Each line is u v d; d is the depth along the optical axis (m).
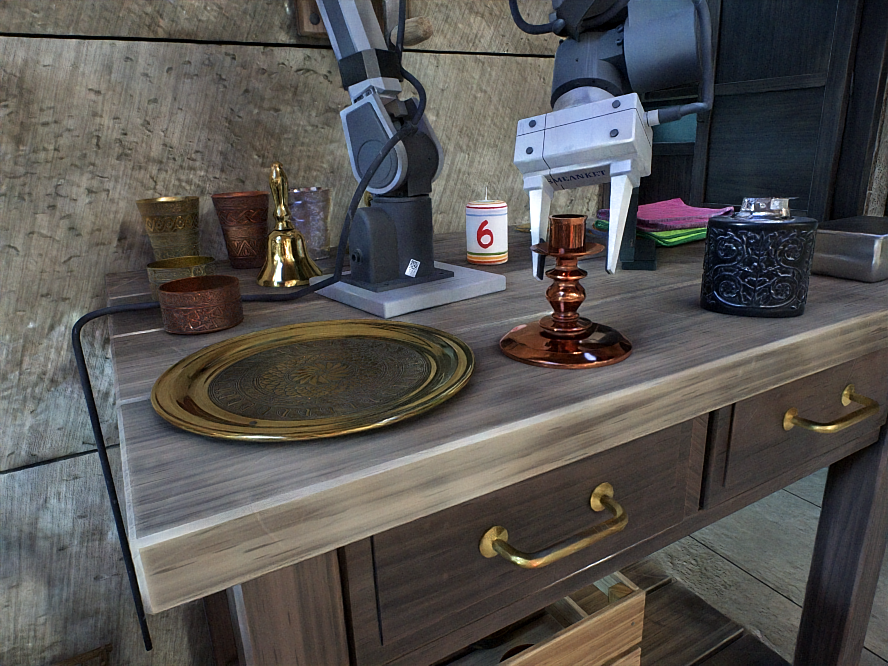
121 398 0.397
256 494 0.281
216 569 0.270
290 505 0.281
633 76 0.462
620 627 0.779
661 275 0.683
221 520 0.266
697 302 0.569
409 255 0.612
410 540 0.375
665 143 2.404
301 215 0.821
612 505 0.440
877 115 1.694
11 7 0.720
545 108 1.129
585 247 0.435
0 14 0.717
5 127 0.739
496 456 0.338
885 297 0.562
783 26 1.820
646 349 0.450
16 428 0.828
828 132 1.758
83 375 0.607
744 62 1.944
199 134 0.848
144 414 0.371
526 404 0.365
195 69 0.827
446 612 0.407
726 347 0.448
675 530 0.535
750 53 1.922
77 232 0.805
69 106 0.767
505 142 1.102
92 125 0.784
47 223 0.786
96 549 0.920
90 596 0.934
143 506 0.275
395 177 0.574
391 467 0.305
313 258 0.847
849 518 0.746
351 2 0.570
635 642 0.806
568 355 0.421
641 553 0.518
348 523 0.299
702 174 2.141
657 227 0.852
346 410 0.361
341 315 0.571
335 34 0.580
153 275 0.629
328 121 0.933
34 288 0.796
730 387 0.436
